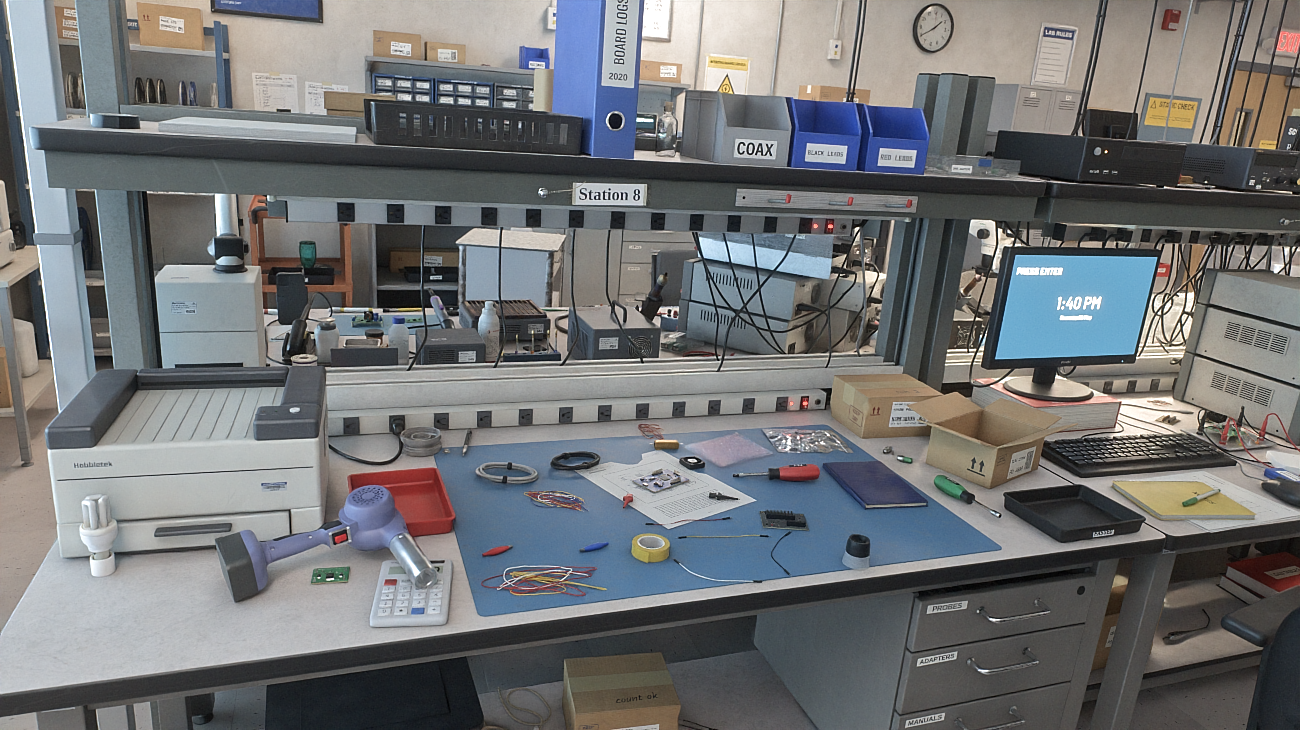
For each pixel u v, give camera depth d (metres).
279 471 1.288
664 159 1.575
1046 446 1.944
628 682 1.842
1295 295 2.136
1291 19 6.828
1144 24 6.365
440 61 4.624
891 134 1.817
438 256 4.927
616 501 1.553
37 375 3.623
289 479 1.296
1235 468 1.958
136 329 1.597
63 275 1.568
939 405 1.901
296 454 1.289
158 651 1.064
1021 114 5.674
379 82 4.549
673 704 1.786
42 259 1.549
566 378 1.921
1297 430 2.134
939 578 1.417
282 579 1.236
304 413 1.298
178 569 1.241
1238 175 2.053
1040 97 5.685
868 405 1.940
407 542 1.248
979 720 1.626
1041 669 1.644
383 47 4.510
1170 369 2.560
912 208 1.737
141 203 1.637
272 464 1.282
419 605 1.174
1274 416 2.192
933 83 2.110
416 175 1.403
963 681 1.579
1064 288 2.061
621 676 1.860
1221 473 1.921
